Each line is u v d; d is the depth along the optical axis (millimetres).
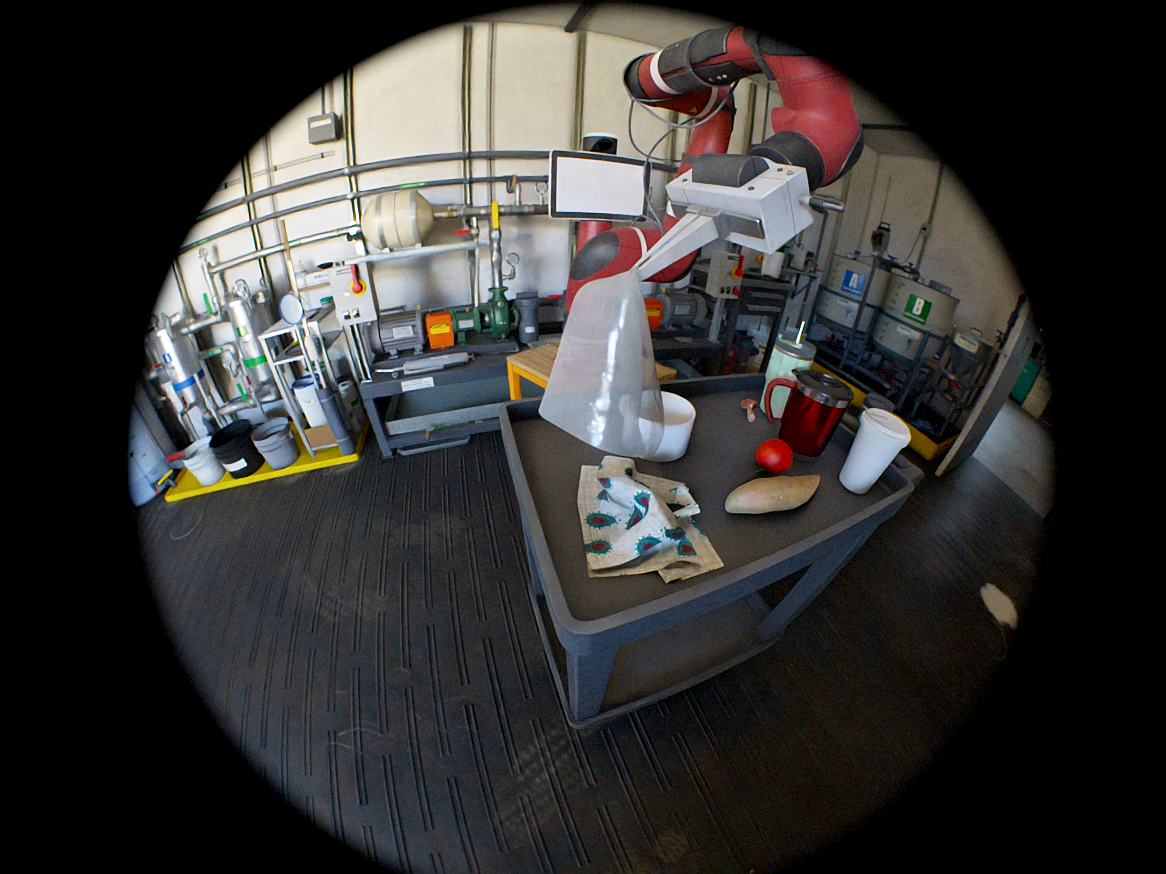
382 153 1312
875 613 1114
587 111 1506
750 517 486
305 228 1386
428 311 1878
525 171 1662
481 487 1630
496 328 1753
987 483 1819
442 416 1814
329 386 1472
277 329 1254
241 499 1411
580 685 472
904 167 1875
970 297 1814
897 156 1878
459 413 1841
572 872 518
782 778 696
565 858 549
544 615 966
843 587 1227
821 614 1137
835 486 548
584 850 570
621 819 641
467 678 942
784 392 676
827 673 948
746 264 2108
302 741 666
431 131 1332
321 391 1440
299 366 1853
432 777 686
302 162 1139
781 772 711
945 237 1830
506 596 1192
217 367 1566
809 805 613
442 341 1729
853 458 515
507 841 574
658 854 558
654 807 666
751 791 679
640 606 327
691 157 573
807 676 949
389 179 1424
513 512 1517
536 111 1435
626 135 1664
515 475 472
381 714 803
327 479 1598
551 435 627
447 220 1702
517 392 1071
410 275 1825
